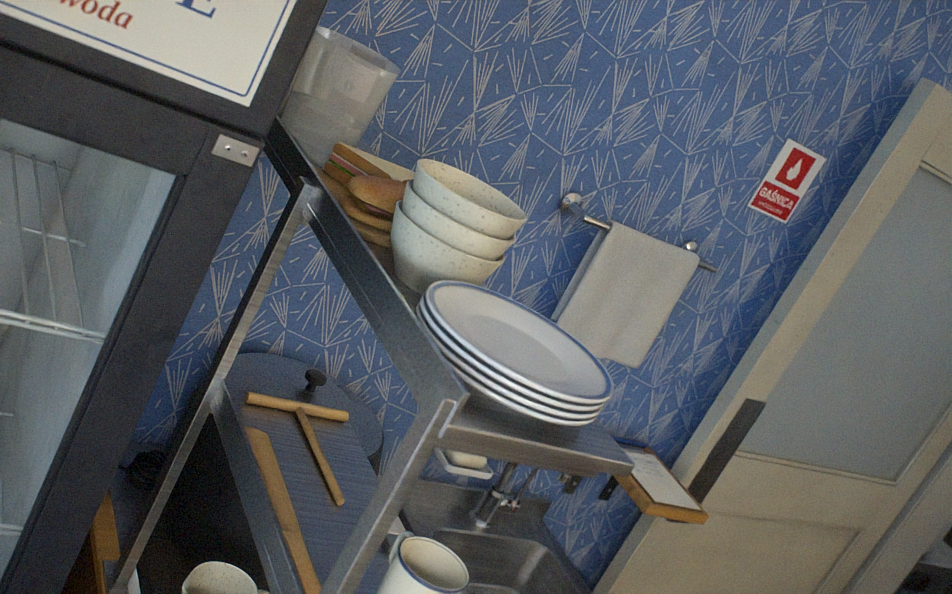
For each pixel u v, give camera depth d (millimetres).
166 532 1565
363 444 1574
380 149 1702
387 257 1092
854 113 2122
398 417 1999
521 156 1826
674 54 1859
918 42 2101
